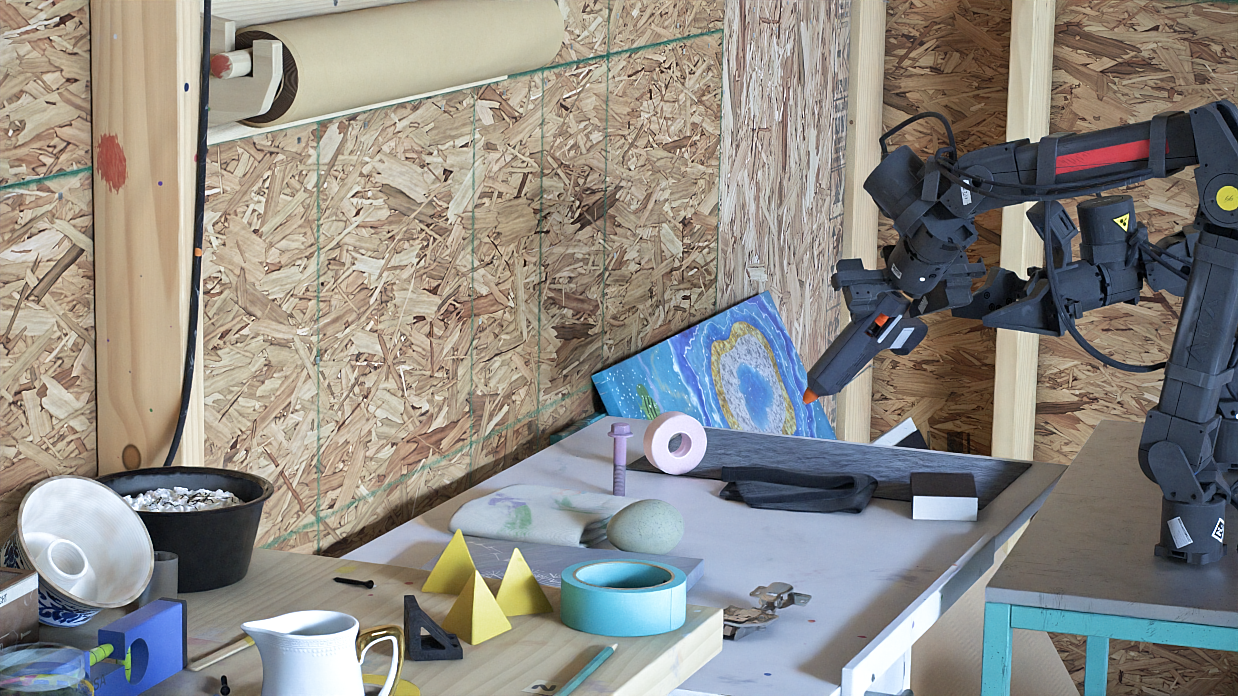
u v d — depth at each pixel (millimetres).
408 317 3099
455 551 2321
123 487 2385
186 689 2064
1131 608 2653
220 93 2537
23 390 2404
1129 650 4695
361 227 2972
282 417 2846
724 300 4081
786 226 4320
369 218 2988
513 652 2167
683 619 2244
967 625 4231
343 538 2999
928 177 2834
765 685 2485
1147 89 4523
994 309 3154
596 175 3576
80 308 2476
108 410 2508
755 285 4206
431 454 3188
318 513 2939
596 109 3556
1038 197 2713
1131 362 4609
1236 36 4457
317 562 2402
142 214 2460
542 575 2748
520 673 2116
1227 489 2804
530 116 3363
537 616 2261
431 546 2910
